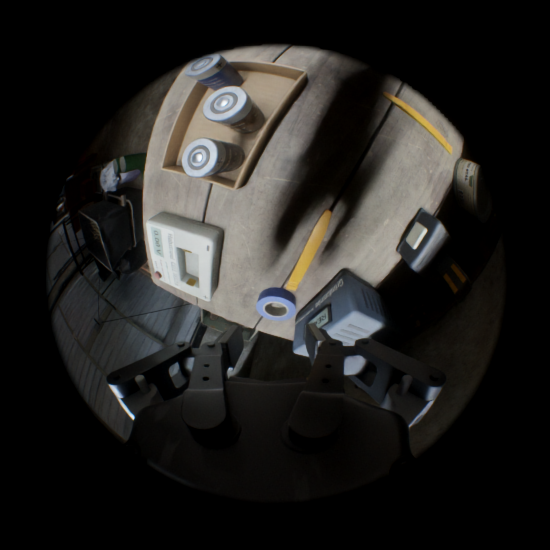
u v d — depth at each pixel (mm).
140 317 1138
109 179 397
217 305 290
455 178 58
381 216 141
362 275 200
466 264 100
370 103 52
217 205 161
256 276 226
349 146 98
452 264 84
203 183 142
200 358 52
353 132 86
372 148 92
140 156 449
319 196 143
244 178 126
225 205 160
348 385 294
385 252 170
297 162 121
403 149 78
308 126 92
